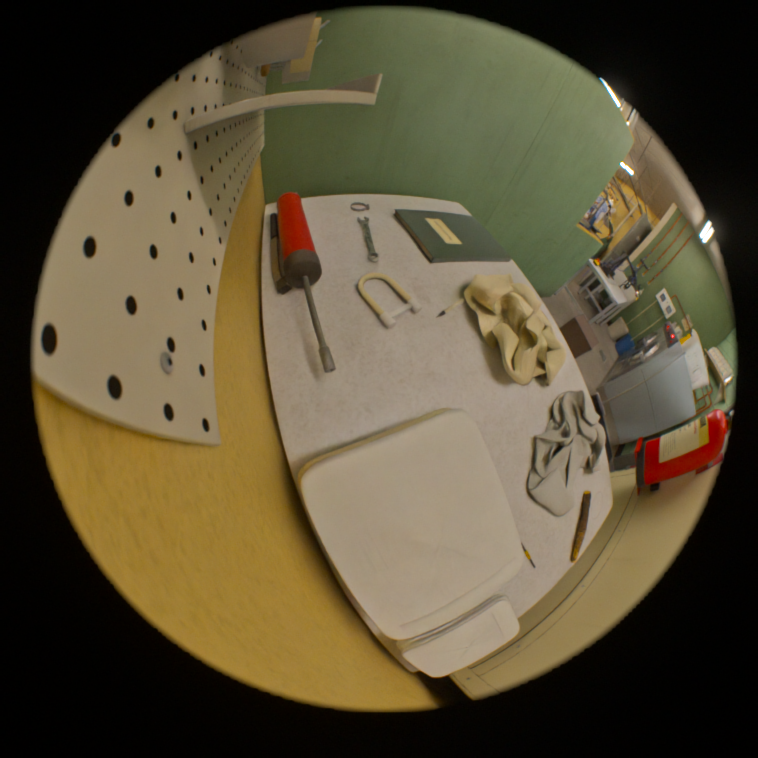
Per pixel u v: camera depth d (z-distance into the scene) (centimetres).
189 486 5.9
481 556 15.3
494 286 36.1
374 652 8.9
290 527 16.1
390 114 33.2
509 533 16.7
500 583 13.4
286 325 30.4
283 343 29.2
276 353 28.3
